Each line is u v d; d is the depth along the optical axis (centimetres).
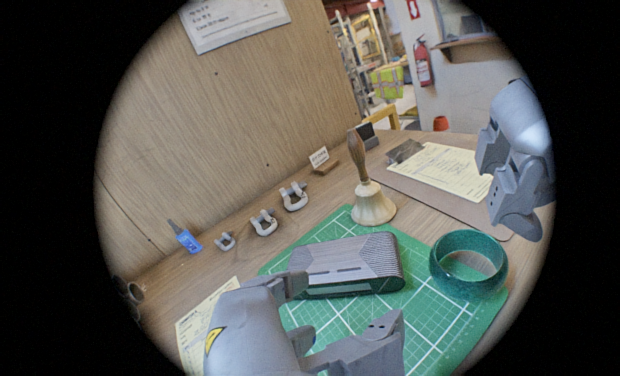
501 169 12.8
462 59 168.8
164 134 47.2
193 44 44.5
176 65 44.3
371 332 10.5
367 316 22.4
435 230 28.9
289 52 57.6
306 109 65.3
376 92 271.8
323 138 71.3
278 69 57.5
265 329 8.1
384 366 8.7
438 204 32.3
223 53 49.1
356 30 566.4
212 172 55.8
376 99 523.8
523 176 10.2
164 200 51.0
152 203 49.5
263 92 57.2
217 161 55.8
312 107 66.2
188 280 41.1
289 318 25.7
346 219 38.1
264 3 49.6
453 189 33.3
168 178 50.3
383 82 253.7
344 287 24.4
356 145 29.8
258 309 9.3
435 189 35.5
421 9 167.9
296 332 17.8
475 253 23.5
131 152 44.1
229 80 51.8
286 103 61.5
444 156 42.3
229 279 36.8
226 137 55.4
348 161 59.9
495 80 155.5
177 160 50.4
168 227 53.0
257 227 45.5
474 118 192.5
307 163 70.6
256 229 45.3
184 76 46.0
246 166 60.3
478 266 22.0
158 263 52.7
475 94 178.2
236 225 53.5
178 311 34.1
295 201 52.1
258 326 8.2
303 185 53.8
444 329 18.1
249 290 11.6
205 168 54.6
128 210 46.5
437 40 176.3
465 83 180.1
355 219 35.8
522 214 12.3
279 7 51.9
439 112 222.0
